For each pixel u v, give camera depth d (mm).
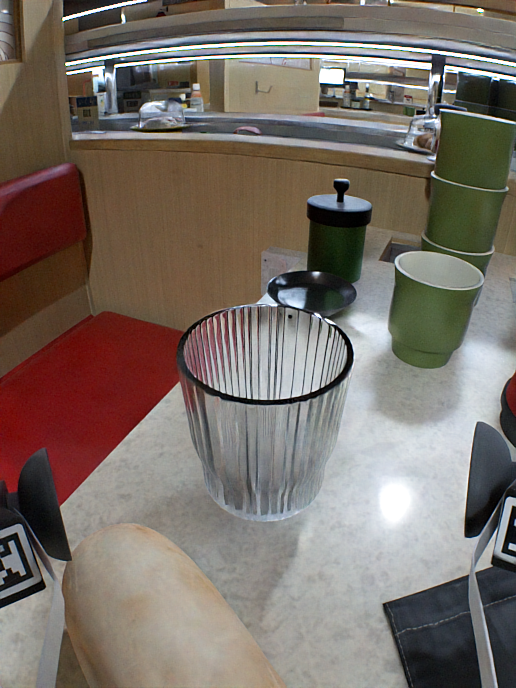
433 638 169
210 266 838
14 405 691
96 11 1205
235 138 717
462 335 335
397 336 350
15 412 677
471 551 211
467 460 268
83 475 579
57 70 728
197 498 242
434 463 267
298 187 686
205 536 221
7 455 595
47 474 120
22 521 101
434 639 168
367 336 395
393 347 370
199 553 212
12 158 709
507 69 756
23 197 707
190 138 722
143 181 798
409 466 265
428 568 204
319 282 460
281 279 452
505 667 151
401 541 219
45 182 746
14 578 95
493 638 164
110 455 266
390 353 372
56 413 685
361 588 196
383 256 595
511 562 98
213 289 864
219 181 736
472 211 347
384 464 267
